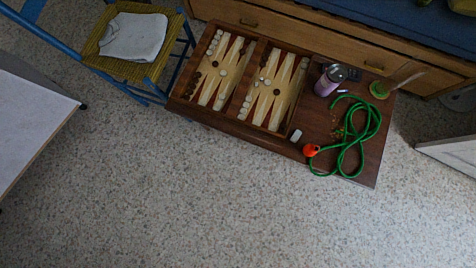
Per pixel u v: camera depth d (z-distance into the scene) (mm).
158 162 954
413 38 754
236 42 623
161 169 946
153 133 989
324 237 881
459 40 687
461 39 682
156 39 580
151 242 868
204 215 898
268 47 612
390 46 817
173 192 921
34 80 721
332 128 565
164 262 849
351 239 879
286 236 880
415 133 1001
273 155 967
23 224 877
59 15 1165
